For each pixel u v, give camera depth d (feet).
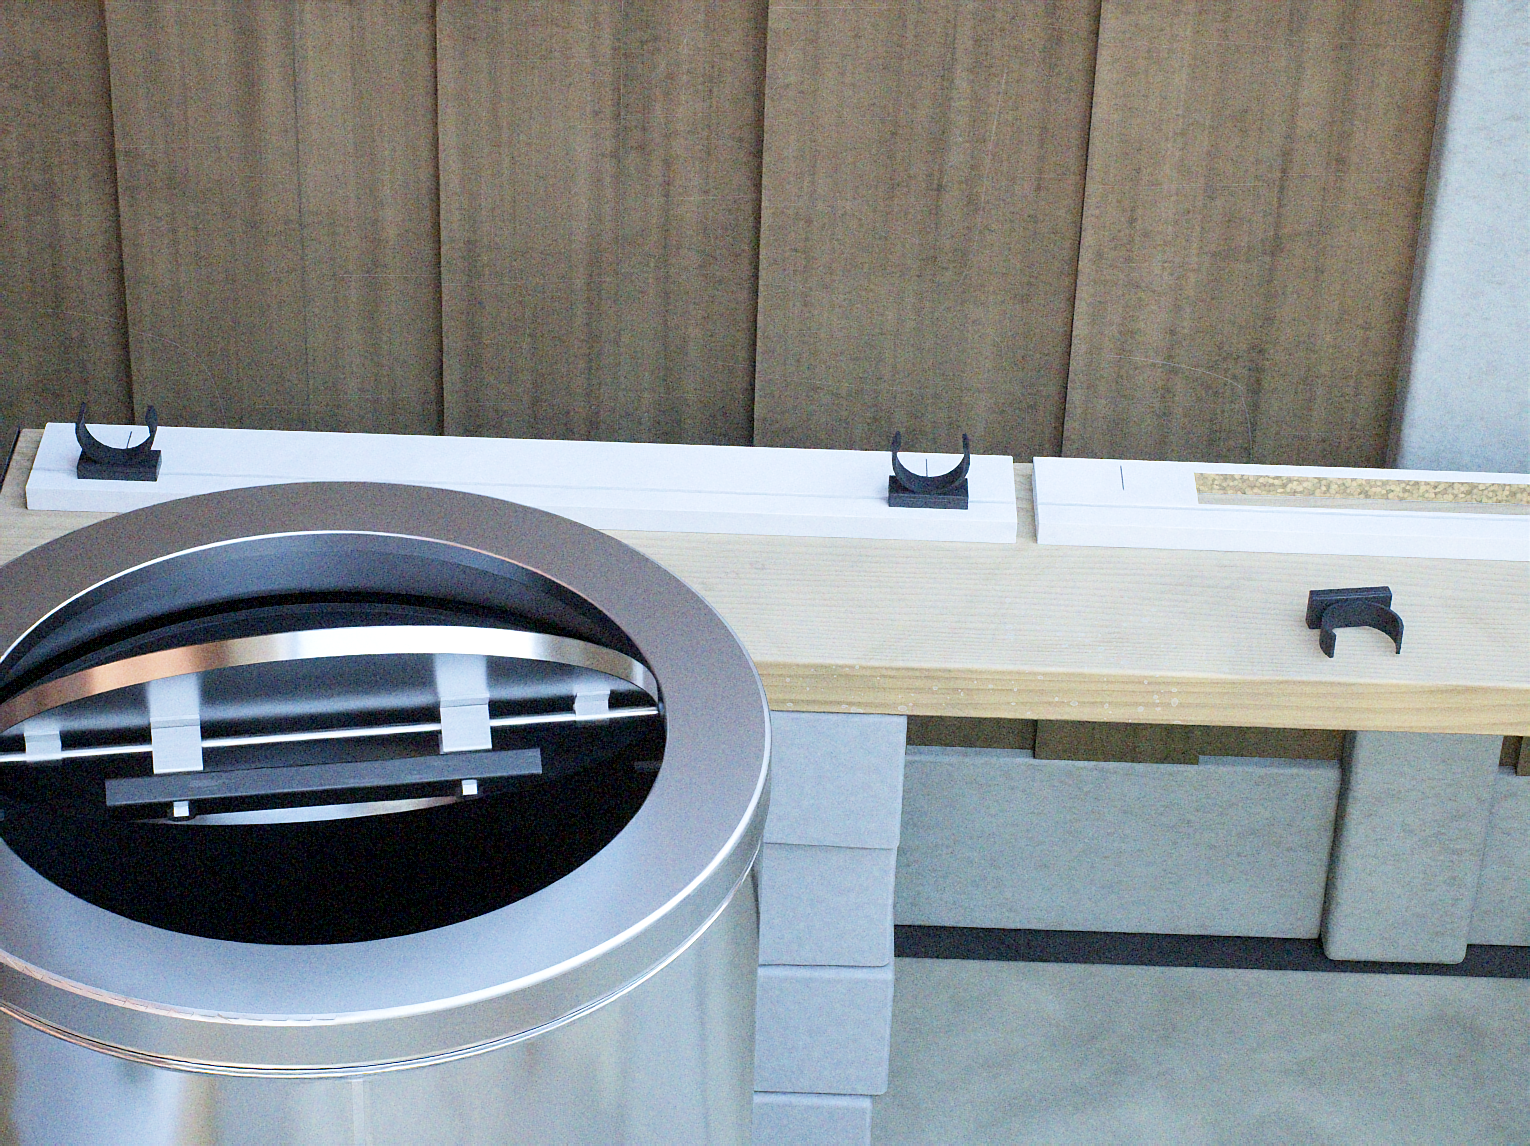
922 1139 8.144
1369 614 7.248
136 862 5.892
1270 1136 8.188
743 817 5.048
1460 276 7.662
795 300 7.818
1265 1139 8.179
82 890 5.833
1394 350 7.906
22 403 8.028
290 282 7.812
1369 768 8.360
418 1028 4.722
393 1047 4.728
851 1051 7.687
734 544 7.448
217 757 5.350
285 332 7.879
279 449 7.587
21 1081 4.883
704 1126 5.222
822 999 7.611
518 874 5.991
